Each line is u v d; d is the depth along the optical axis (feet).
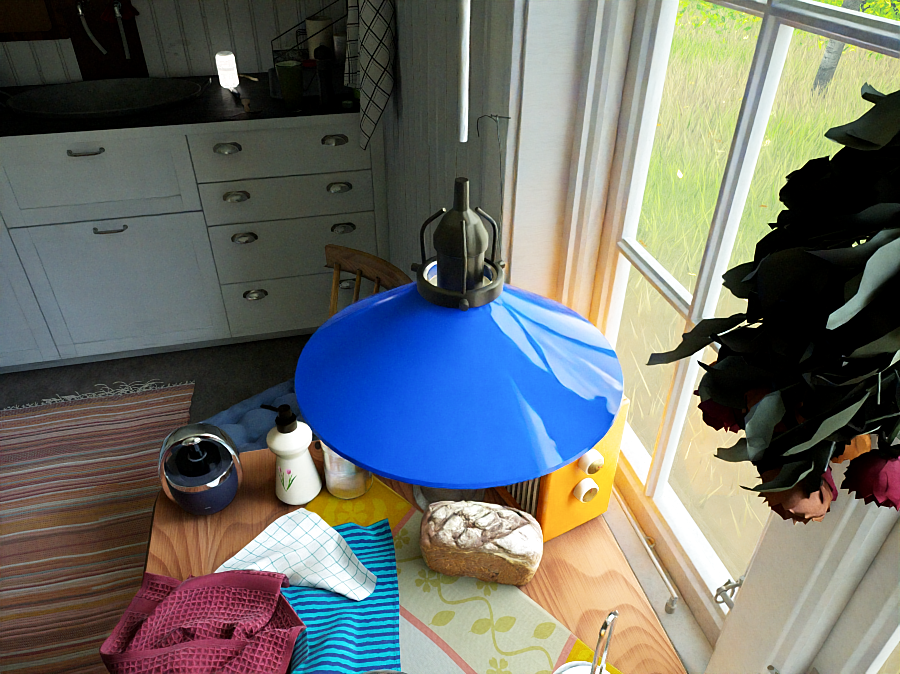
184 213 7.563
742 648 2.403
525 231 3.437
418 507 3.437
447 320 1.660
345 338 1.811
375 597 3.005
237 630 2.779
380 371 1.658
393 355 1.665
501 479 1.523
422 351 1.642
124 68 8.333
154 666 2.622
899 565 1.850
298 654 2.674
